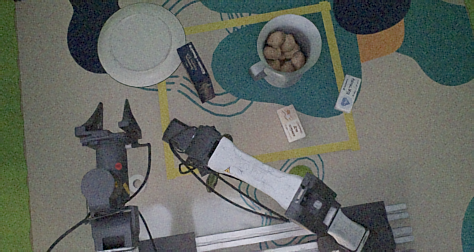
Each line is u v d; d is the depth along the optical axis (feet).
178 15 4.519
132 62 4.370
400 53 4.378
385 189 4.139
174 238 3.962
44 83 4.425
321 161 4.204
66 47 4.489
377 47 4.396
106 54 4.397
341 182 4.162
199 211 4.149
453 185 4.128
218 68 4.403
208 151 2.880
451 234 4.048
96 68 4.438
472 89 4.291
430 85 4.310
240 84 4.366
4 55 4.228
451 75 4.323
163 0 4.554
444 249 4.025
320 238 3.894
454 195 4.111
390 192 4.132
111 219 2.627
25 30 4.535
